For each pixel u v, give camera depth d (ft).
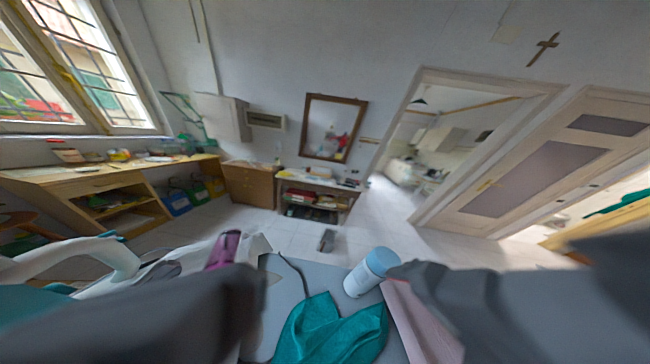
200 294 0.213
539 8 2.381
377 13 2.654
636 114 2.984
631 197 6.067
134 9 2.989
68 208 2.417
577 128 3.303
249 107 4.007
